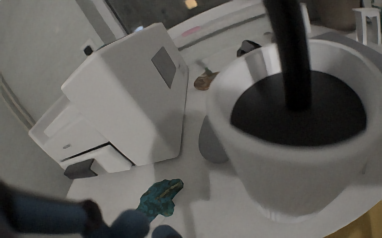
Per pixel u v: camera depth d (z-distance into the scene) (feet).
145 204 0.644
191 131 0.928
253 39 1.618
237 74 0.352
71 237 2.583
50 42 1.711
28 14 1.282
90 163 0.756
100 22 1.824
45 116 0.985
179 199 0.614
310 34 1.091
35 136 0.847
